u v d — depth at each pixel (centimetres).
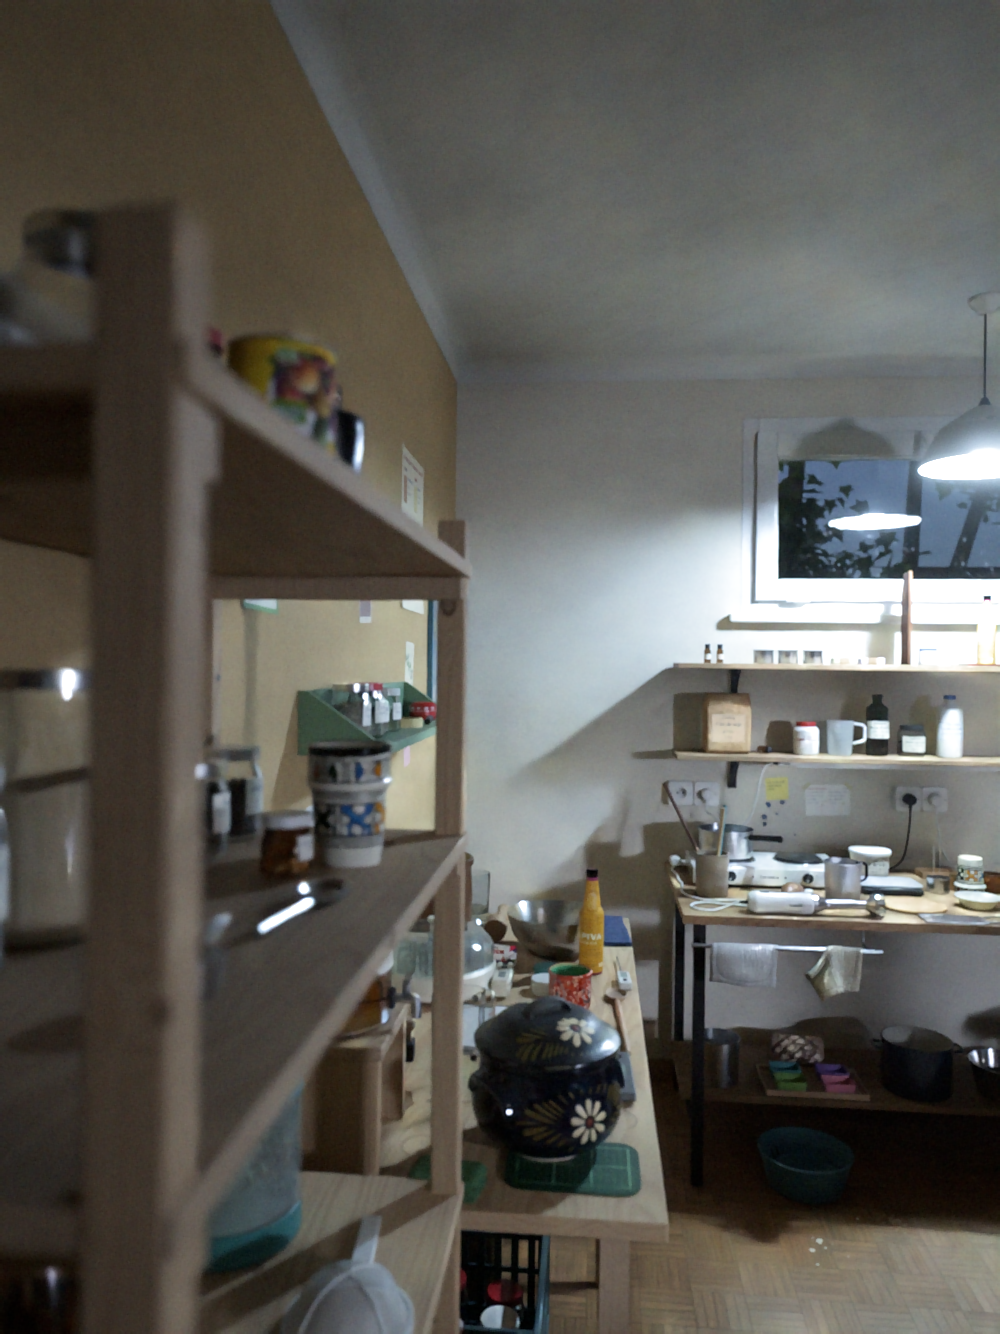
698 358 325.9
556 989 181.4
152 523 34.5
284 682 154.1
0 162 79.7
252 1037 50.8
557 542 334.1
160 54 108.3
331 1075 125.4
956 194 211.7
